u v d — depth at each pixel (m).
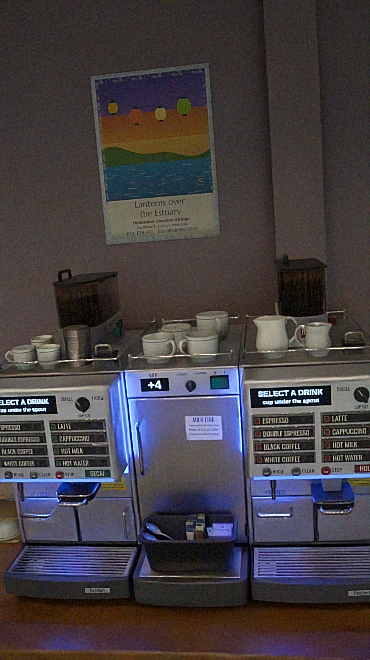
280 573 1.219
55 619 1.242
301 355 1.291
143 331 1.751
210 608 1.244
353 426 1.129
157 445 1.311
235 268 1.958
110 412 1.202
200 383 1.265
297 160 1.727
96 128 1.907
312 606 1.221
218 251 1.954
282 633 1.146
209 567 1.236
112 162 1.925
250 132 1.856
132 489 1.344
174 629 1.185
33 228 1.990
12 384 1.257
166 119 1.877
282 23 1.651
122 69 1.864
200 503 1.327
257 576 1.216
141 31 1.834
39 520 1.395
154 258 1.985
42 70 1.881
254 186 1.891
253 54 1.804
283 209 1.765
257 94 1.828
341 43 1.748
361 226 1.853
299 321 1.361
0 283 2.030
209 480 1.312
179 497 1.331
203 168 1.898
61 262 2.011
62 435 1.216
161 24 1.823
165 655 1.118
